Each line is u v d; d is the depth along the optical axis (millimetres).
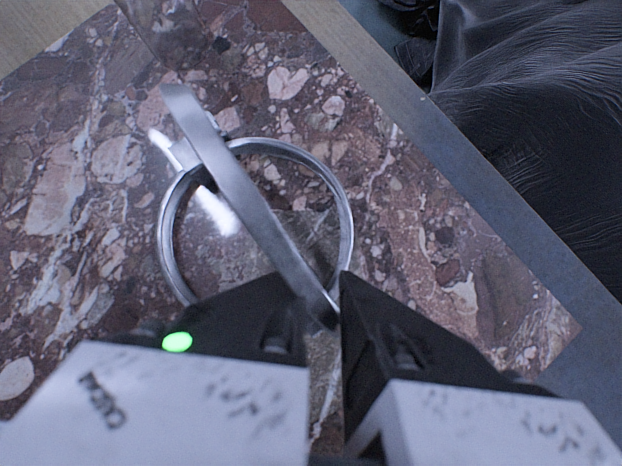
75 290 139
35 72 150
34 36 154
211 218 146
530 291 149
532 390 56
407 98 159
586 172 267
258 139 139
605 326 150
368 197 151
